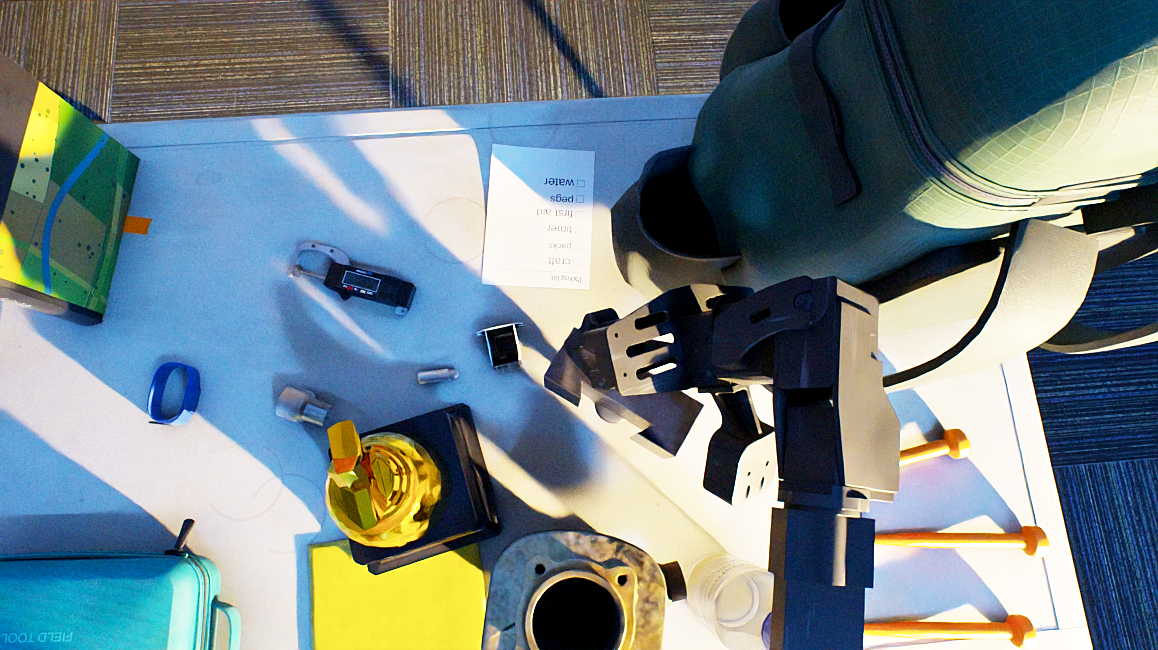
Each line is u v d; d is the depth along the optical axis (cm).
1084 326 55.3
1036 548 60.6
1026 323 34.5
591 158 69.6
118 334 63.5
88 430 61.4
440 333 64.9
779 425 36.2
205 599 55.2
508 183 68.6
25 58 149.4
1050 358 145.0
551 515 61.7
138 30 152.2
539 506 61.8
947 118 28.5
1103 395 143.7
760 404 64.9
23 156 53.1
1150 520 138.1
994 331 34.5
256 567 59.5
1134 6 23.2
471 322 65.3
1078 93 24.4
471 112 70.3
